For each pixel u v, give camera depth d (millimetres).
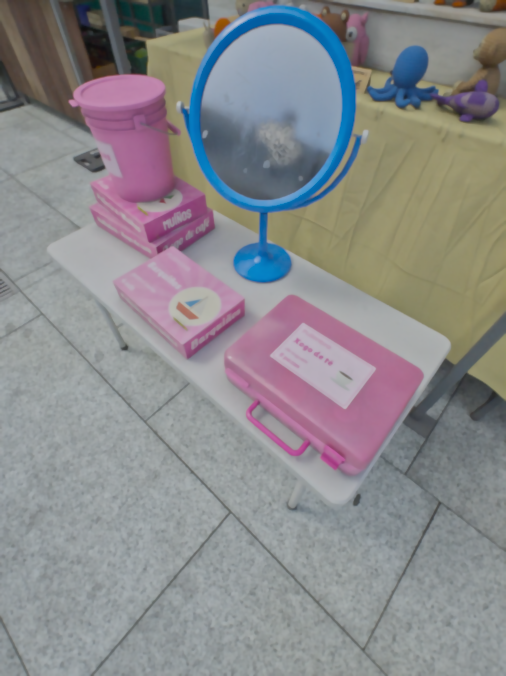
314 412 575
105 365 1339
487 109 655
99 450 1134
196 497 1043
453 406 1223
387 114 742
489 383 973
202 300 784
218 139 703
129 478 1079
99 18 4392
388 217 889
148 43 1094
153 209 900
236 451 1128
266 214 820
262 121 662
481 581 911
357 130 804
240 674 806
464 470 1087
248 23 601
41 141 2574
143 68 2394
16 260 1730
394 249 920
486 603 883
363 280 1063
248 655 826
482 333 897
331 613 873
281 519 1004
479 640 840
